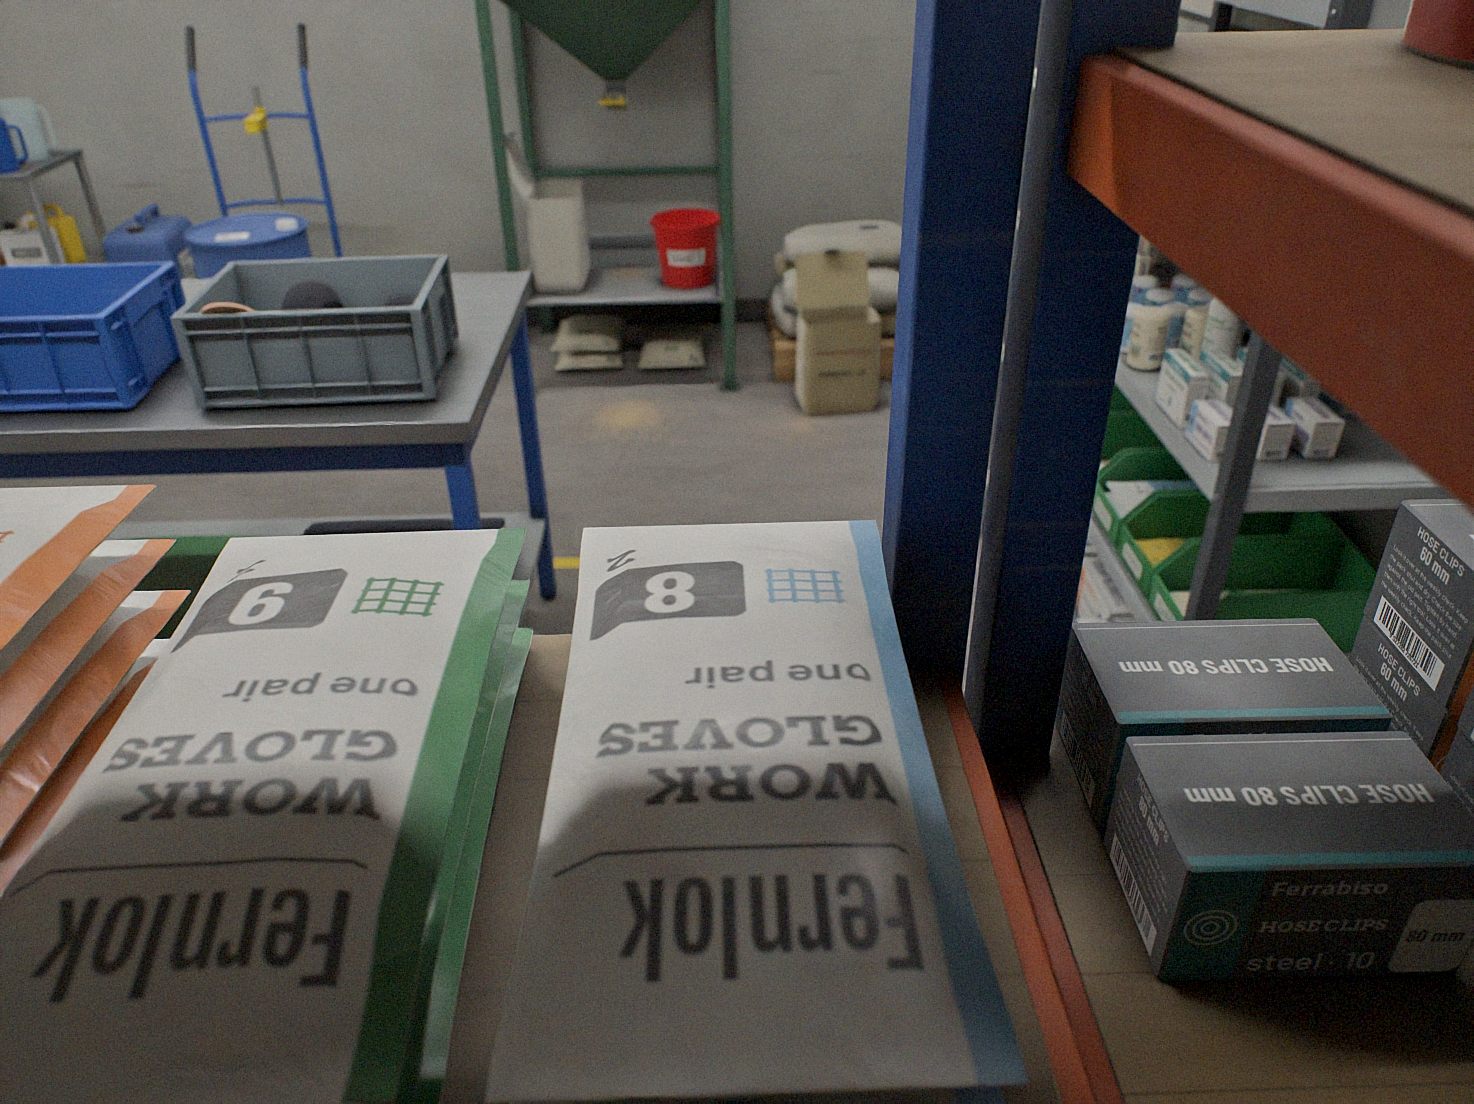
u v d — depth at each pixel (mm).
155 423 1869
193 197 4379
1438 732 460
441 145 4302
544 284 3950
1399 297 199
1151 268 2398
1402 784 419
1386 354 203
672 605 399
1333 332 220
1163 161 300
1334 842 395
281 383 1893
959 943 292
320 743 338
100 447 1867
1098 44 363
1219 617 1831
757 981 277
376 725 346
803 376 3820
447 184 4378
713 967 279
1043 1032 340
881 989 276
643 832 308
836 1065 263
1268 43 365
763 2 4071
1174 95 299
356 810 317
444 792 340
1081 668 498
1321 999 409
